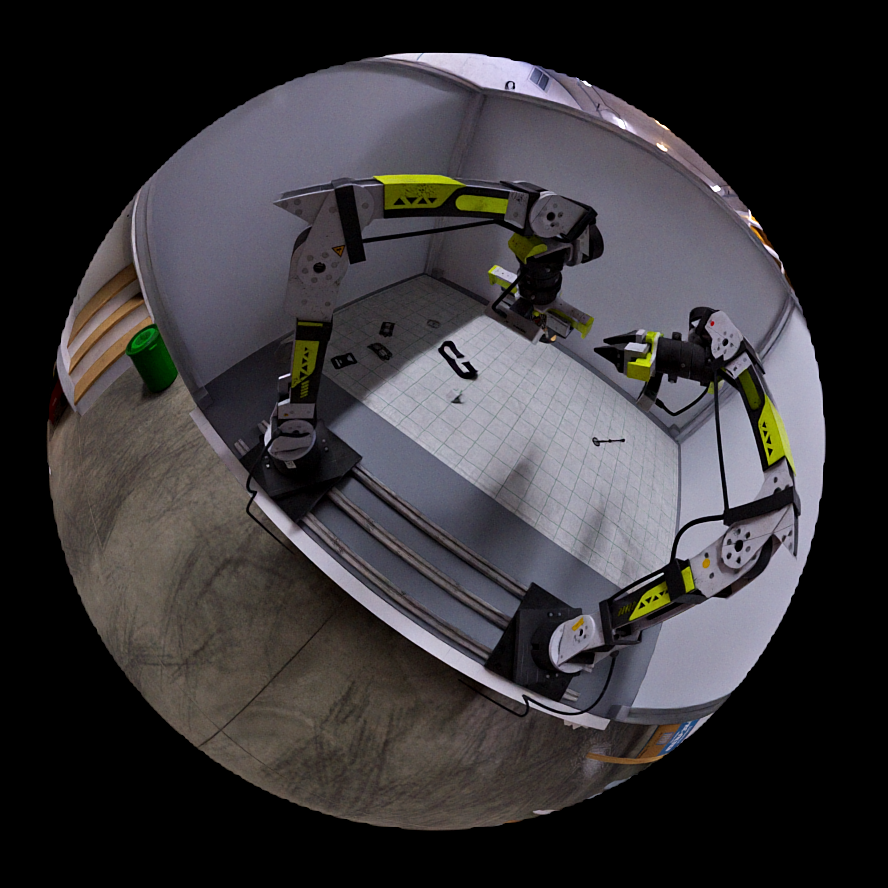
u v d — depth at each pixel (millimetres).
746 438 521
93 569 600
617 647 291
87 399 1008
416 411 690
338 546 466
